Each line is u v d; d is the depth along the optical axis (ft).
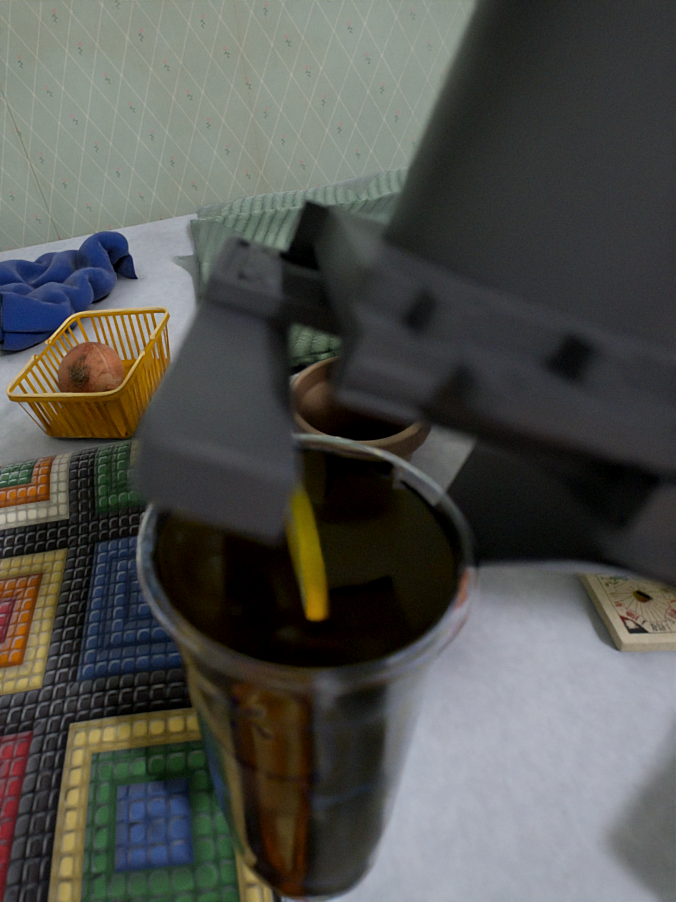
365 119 3.935
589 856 0.826
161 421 0.209
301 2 3.527
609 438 0.181
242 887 0.823
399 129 3.983
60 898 0.843
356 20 3.595
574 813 0.868
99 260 2.835
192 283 2.895
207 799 0.919
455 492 0.555
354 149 4.046
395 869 0.855
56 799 0.956
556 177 0.233
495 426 0.207
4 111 3.801
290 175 4.130
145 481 0.209
